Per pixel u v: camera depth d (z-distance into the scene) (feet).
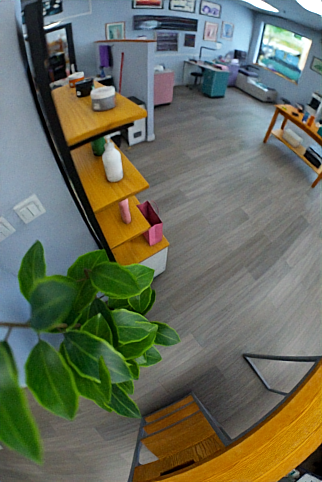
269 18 6.936
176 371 4.305
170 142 8.553
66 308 0.831
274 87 12.936
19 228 1.694
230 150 8.562
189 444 2.200
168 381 4.157
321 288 5.438
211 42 10.118
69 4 3.406
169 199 6.884
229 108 11.221
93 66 8.439
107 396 1.121
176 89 12.483
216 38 9.767
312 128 6.487
